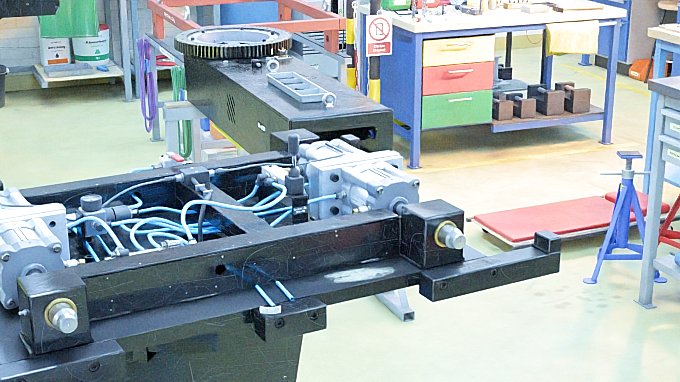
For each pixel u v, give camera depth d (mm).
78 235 2217
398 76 6123
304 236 2074
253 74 4366
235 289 2031
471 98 5981
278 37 4821
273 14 7781
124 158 6166
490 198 5504
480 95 6040
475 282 2132
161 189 2426
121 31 7306
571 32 6006
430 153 6265
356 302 4295
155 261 1937
